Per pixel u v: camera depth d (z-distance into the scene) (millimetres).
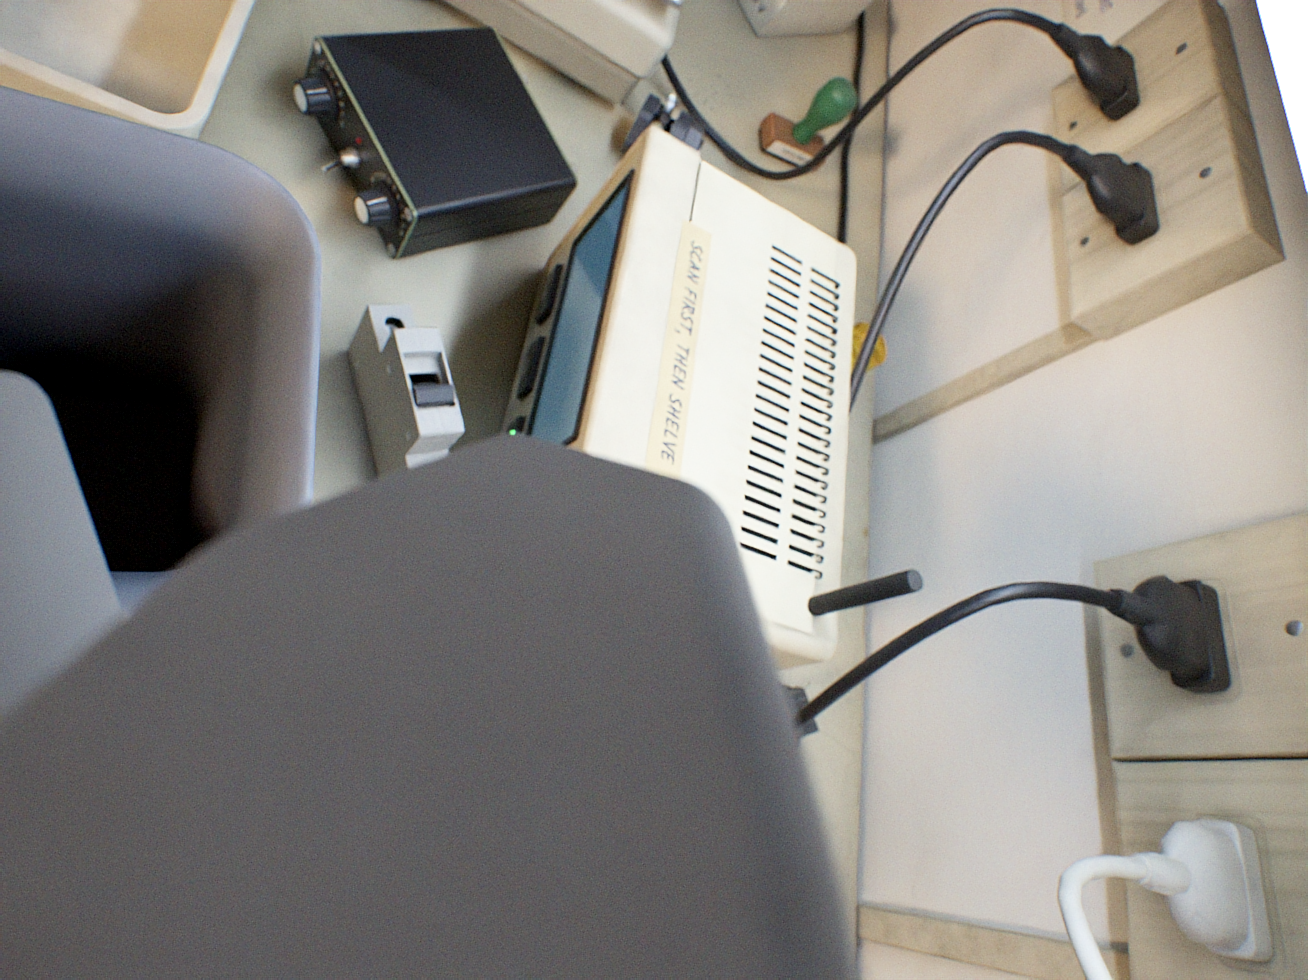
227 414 249
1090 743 359
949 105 620
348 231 391
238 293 251
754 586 297
